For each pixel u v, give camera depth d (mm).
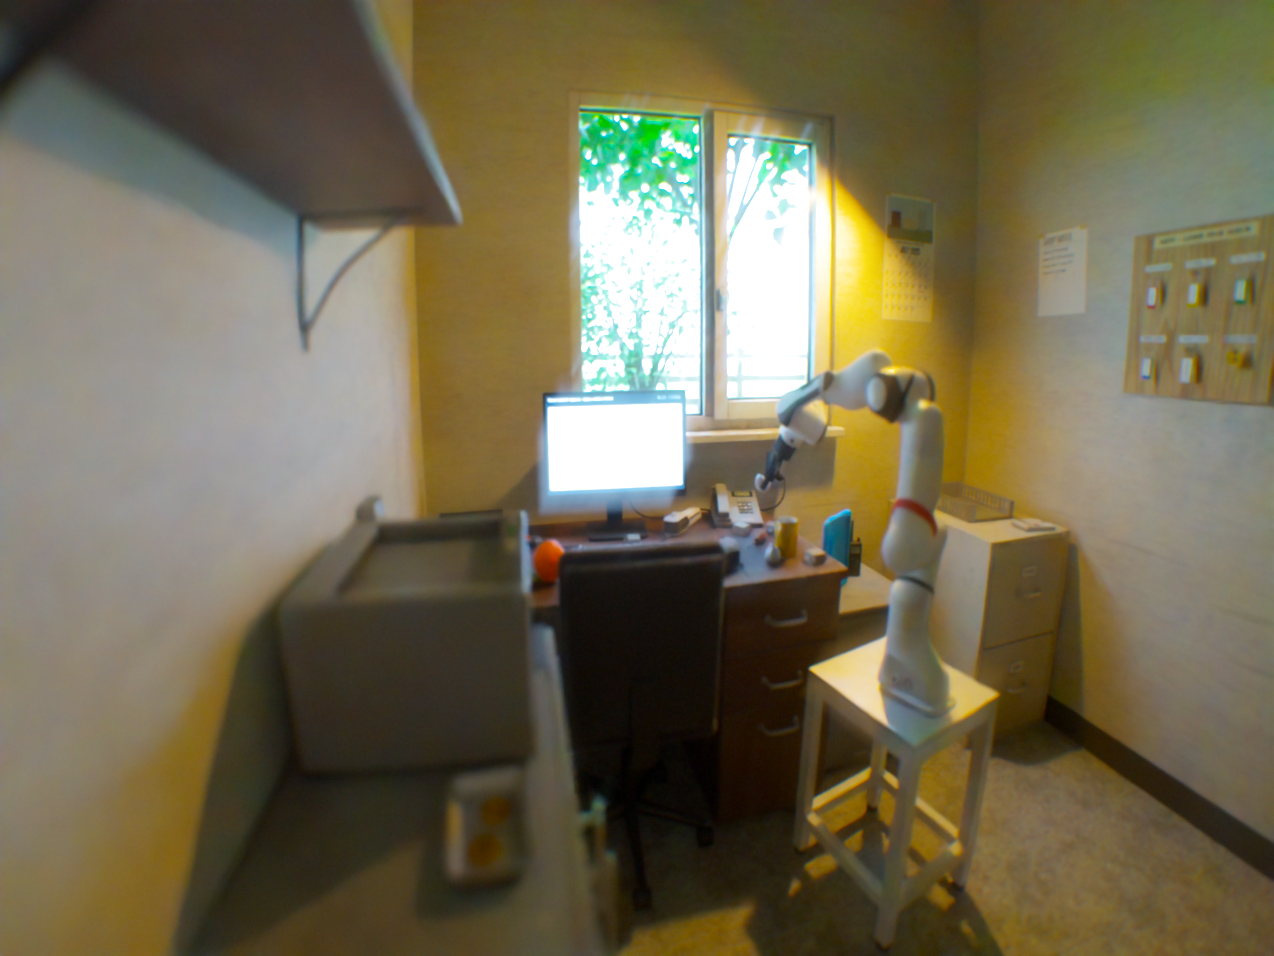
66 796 337
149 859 418
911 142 2205
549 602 1448
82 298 378
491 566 884
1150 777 1578
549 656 1036
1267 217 1220
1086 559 1846
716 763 1665
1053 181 1907
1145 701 1611
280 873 547
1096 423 1795
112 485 411
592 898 761
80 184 372
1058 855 1427
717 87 2020
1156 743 1568
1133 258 1621
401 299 1672
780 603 1590
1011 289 2155
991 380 2298
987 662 1882
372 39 373
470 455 2037
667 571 1263
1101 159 1703
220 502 593
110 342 411
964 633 1937
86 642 371
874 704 1311
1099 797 1606
